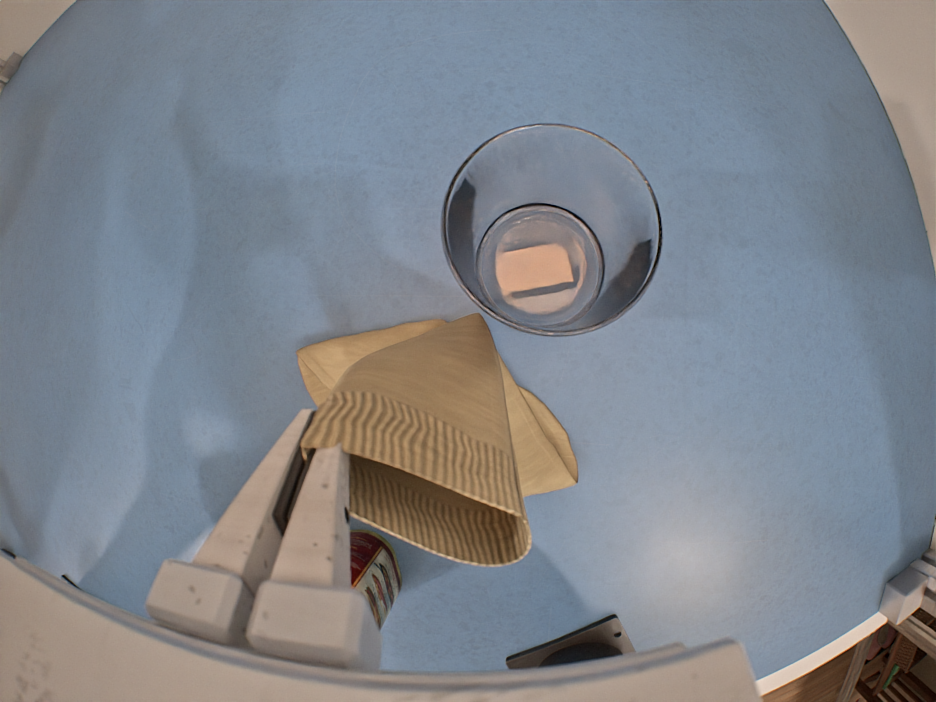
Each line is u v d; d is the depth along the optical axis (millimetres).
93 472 276
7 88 340
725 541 230
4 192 311
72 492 281
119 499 272
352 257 254
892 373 218
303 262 257
